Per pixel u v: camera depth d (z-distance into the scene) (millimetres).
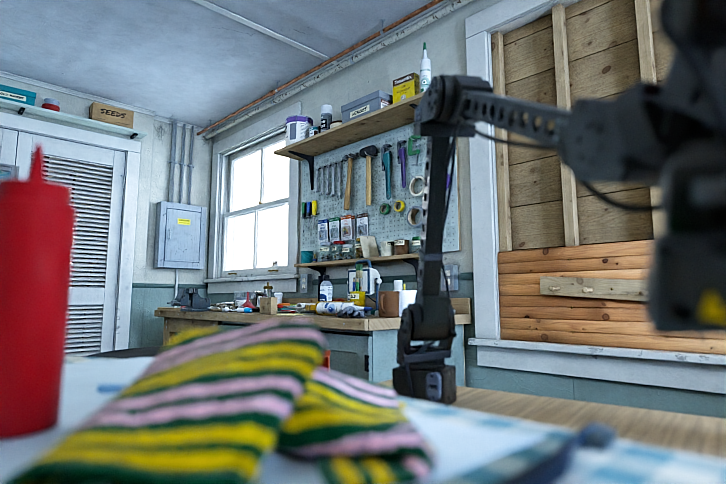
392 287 2387
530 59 2018
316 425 264
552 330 1785
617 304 1631
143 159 3511
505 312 1930
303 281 2859
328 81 2922
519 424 348
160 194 3644
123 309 3299
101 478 201
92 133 3265
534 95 1990
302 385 282
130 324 3340
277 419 249
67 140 3178
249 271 3461
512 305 1911
